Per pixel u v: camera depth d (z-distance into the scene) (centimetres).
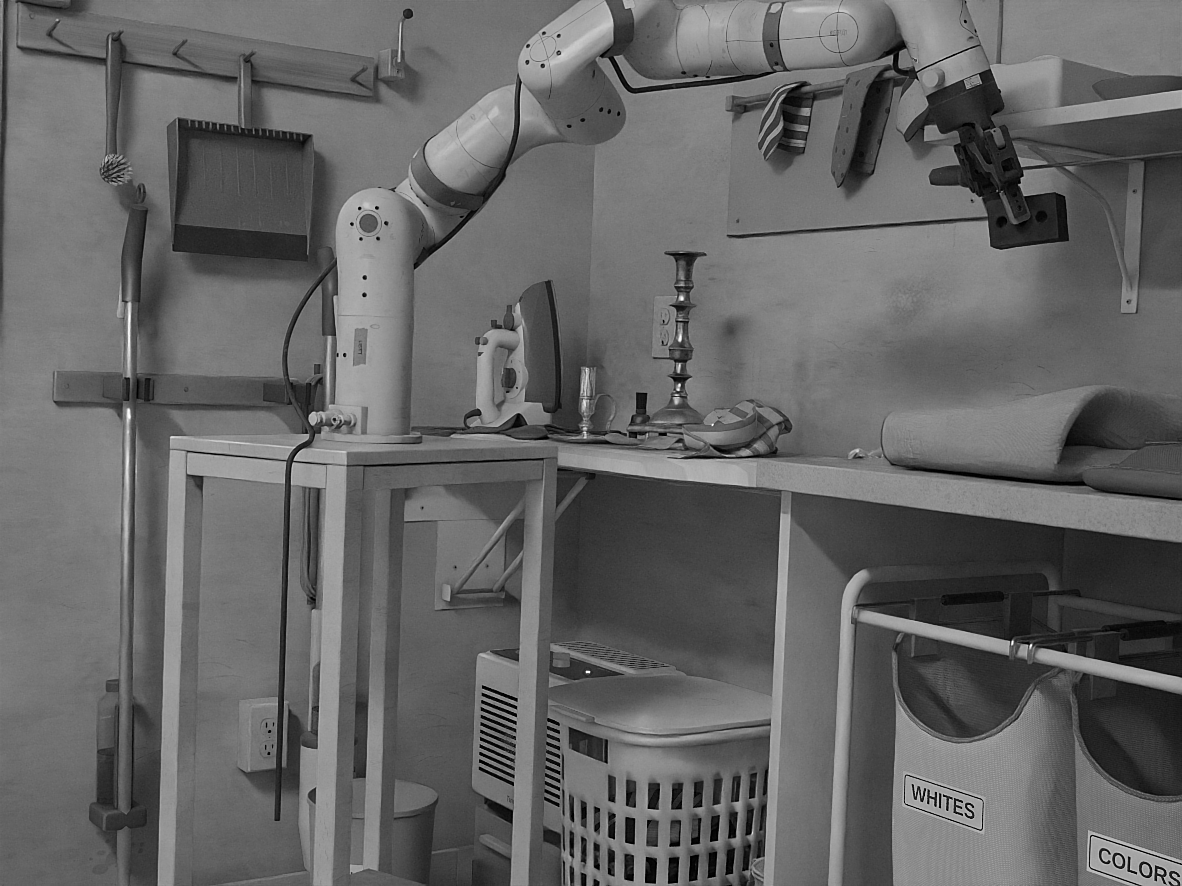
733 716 233.4
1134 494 150.7
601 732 230.7
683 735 227.6
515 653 285.0
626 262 305.0
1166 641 180.8
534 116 192.7
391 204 192.8
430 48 292.6
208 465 187.5
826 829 194.7
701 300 285.5
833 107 255.5
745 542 274.7
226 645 277.5
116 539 265.5
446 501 299.8
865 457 210.8
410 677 298.3
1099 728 170.6
